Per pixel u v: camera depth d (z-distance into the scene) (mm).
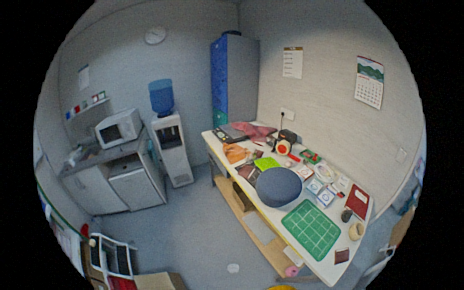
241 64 1082
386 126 278
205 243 946
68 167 483
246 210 1105
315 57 608
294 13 502
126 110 1057
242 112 1379
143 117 1246
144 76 1026
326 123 734
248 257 816
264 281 570
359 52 274
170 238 941
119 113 985
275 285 508
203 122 1687
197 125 1665
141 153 953
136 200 1064
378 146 359
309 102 821
